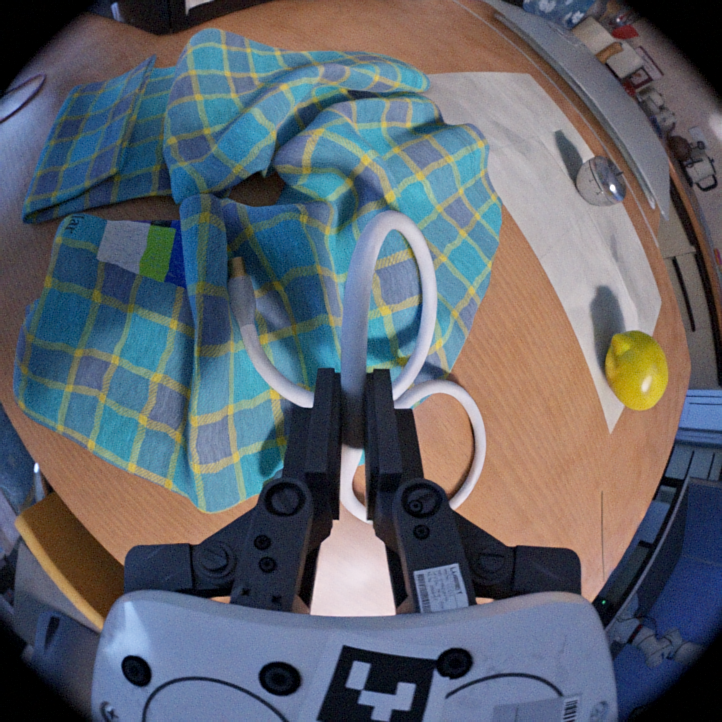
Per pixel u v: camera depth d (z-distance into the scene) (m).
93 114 0.116
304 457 0.080
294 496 0.065
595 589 0.285
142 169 0.138
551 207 0.245
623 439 0.280
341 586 0.176
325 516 0.069
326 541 0.174
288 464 0.078
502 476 0.215
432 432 0.197
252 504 0.162
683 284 0.914
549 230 0.241
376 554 0.184
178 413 0.147
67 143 0.110
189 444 0.127
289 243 0.139
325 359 0.143
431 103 0.188
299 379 0.163
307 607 0.059
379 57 0.176
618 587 1.490
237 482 0.147
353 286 0.087
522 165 0.237
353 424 0.099
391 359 0.178
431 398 0.197
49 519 0.123
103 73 0.116
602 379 0.260
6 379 0.109
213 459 0.133
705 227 0.760
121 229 0.127
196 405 0.123
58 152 0.107
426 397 0.191
